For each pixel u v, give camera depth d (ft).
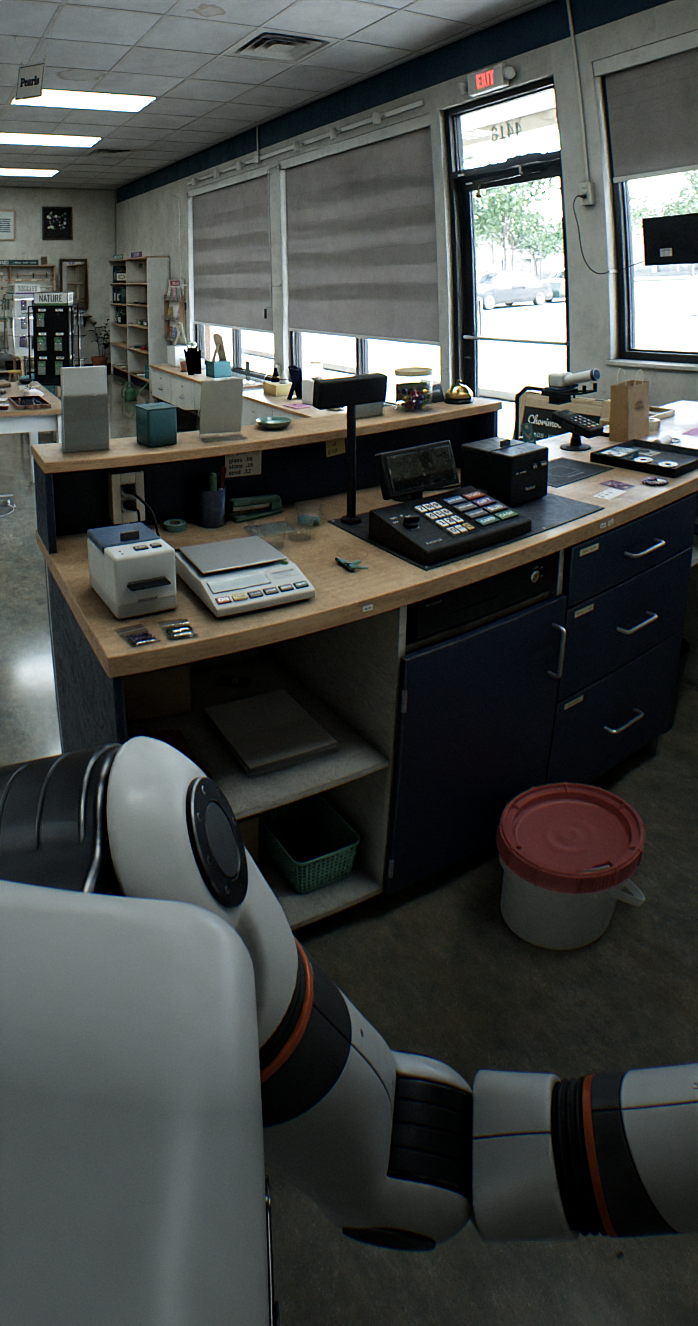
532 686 4.348
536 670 4.371
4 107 20.116
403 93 16.663
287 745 4.066
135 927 0.330
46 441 20.701
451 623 4.140
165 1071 0.223
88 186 38.073
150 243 33.836
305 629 3.652
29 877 0.521
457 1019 2.768
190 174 29.255
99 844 0.553
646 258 10.798
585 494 5.313
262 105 20.880
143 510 5.124
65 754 0.711
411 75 16.378
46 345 18.879
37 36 14.280
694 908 3.216
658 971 2.788
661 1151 0.507
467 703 4.092
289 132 21.766
